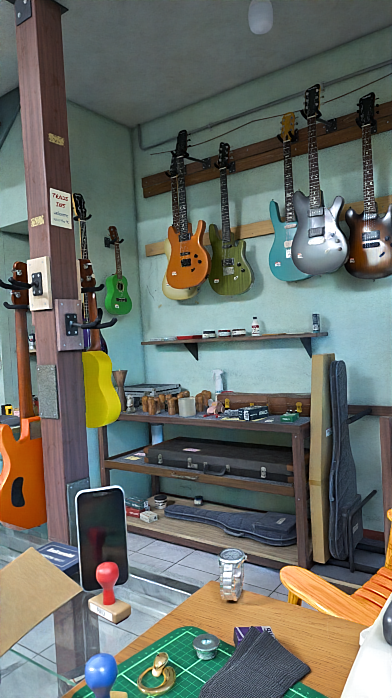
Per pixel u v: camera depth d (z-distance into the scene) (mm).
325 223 2538
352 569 2417
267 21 1983
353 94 2729
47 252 1617
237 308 3236
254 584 2483
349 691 275
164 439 3663
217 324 3334
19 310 1792
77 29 2485
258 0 1973
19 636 603
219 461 2806
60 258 1643
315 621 620
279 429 2485
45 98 1612
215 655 558
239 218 3190
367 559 2550
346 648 565
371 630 319
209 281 3191
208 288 3360
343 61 2751
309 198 2588
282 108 2977
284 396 2759
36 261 1628
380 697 268
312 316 2808
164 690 504
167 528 3016
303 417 2645
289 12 2443
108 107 3332
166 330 3594
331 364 2524
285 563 2521
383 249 2550
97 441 3325
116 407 1769
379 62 2641
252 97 3089
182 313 3501
